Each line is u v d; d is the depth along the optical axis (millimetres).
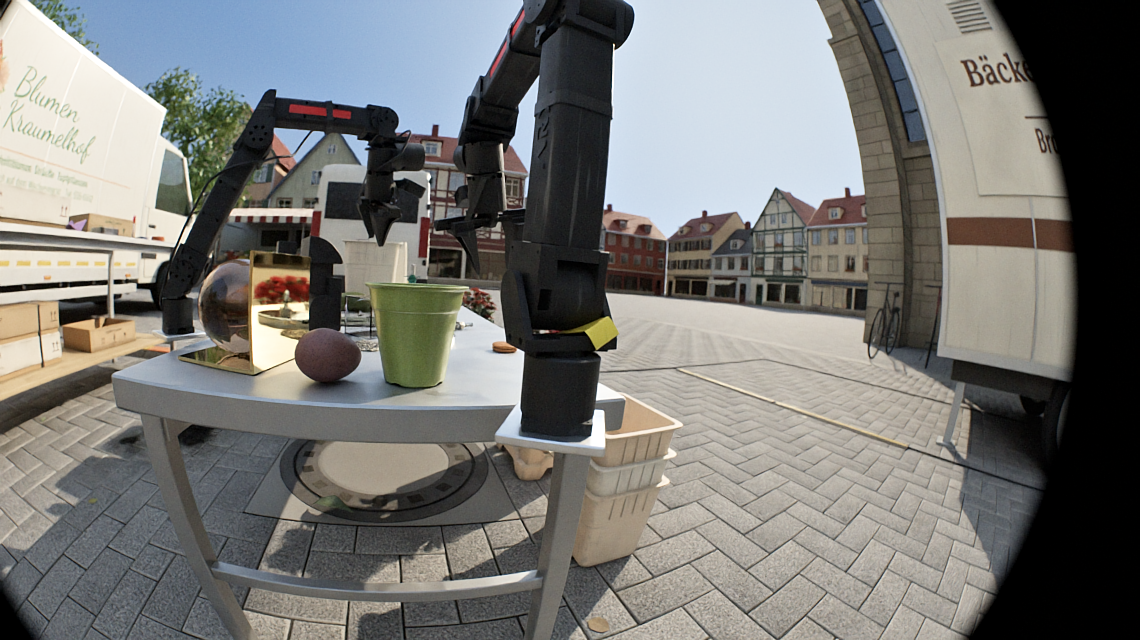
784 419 1473
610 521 636
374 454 1149
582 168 251
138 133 2334
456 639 440
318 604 458
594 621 483
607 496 620
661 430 629
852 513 589
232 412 269
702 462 1140
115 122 1864
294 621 395
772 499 809
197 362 328
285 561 549
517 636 455
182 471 289
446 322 372
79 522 286
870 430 1102
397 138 650
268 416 279
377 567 609
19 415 379
